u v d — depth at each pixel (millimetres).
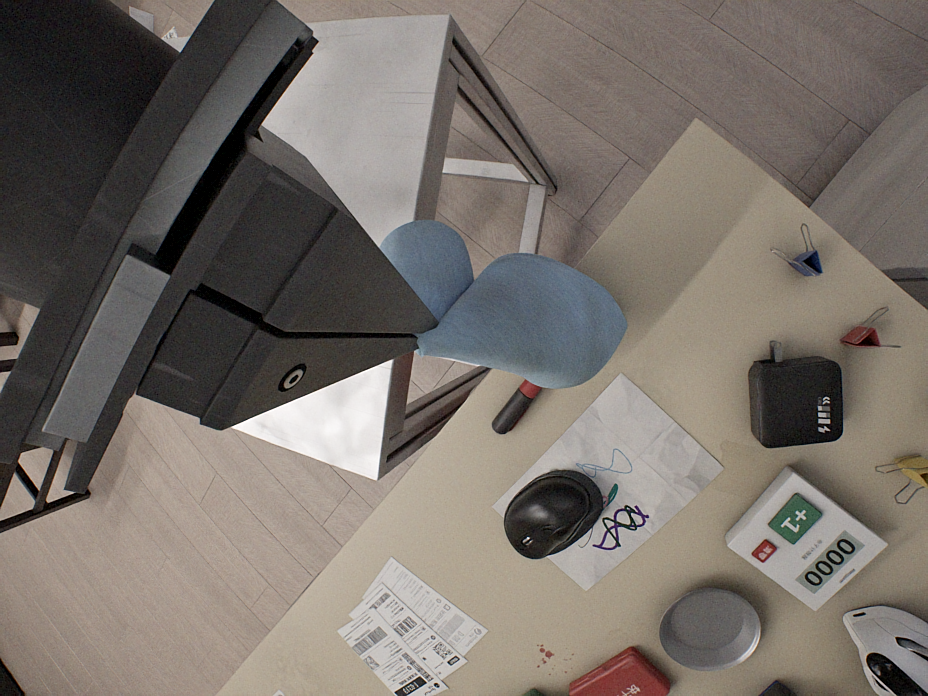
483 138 1176
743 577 392
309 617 551
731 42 967
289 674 580
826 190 874
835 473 359
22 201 62
